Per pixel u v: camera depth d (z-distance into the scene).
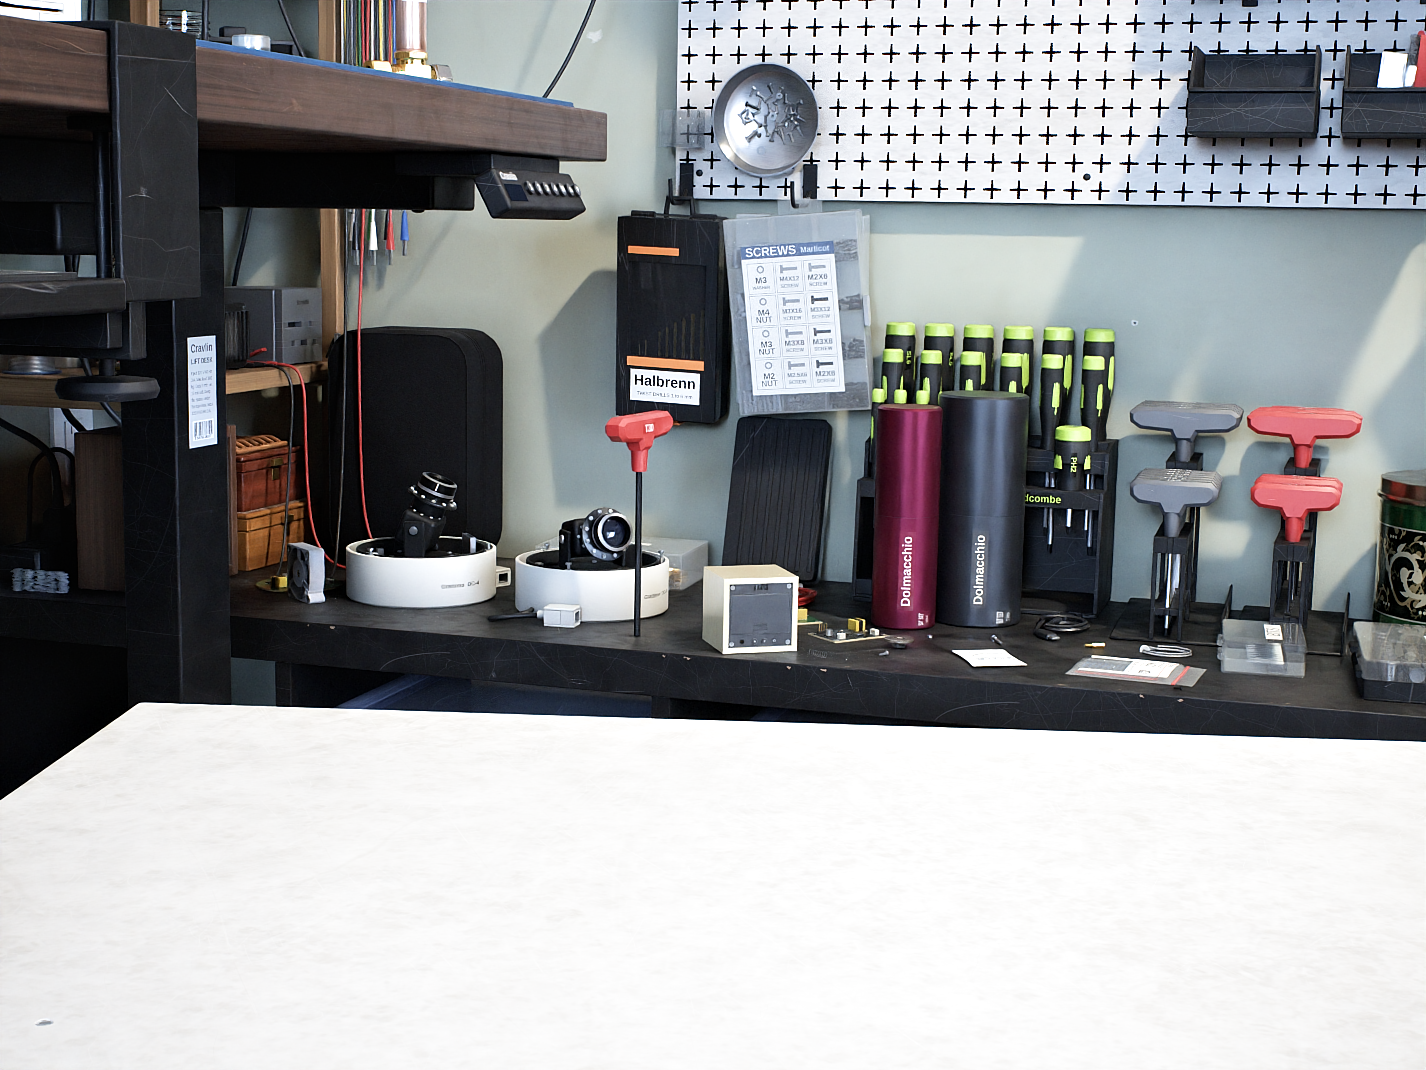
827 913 0.546
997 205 1.949
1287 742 0.739
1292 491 1.720
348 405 2.052
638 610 1.736
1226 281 1.893
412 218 2.139
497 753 0.705
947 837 0.617
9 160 1.249
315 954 0.509
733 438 2.063
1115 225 1.917
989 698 1.597
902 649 1.706
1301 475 1.796
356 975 0.495
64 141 1.301
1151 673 1.605
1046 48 1.893
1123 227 1.915
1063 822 0.634
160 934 0.521
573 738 0.727
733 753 0.711
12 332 0.987
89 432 1.879
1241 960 0.516
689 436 2.077
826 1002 0.484
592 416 2.107
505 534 2.156
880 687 1.623
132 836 0.603
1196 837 0.621
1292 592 1.787
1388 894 0.570
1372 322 1.858
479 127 1.355
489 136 1.372
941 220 1.967
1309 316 1.875
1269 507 1.730
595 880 0.571
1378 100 1.685
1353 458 1.880
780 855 0.596
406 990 0.486
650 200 2.055
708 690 1.669
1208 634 1.777
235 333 1.986
